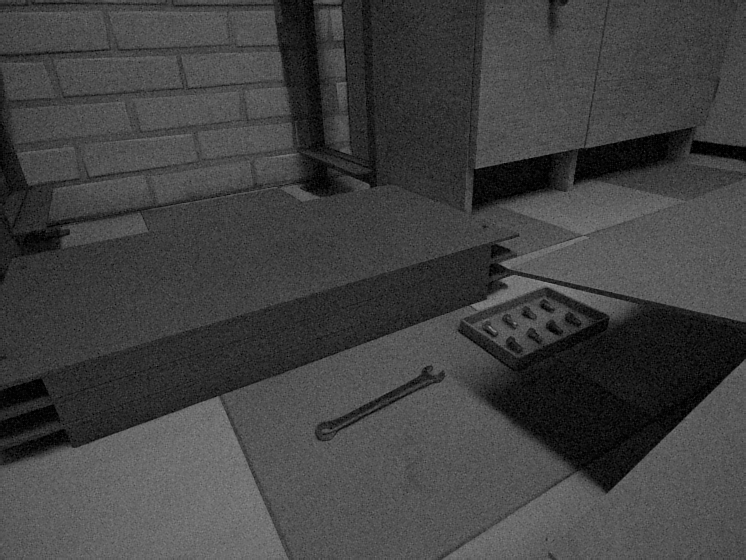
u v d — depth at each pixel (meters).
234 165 1.056
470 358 0.474
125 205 0.973
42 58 0.821
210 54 0.949
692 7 0.930
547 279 0.315
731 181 1.001
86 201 0.934
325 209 0.686
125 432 0.401
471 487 0.336
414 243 0.553
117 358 0.376
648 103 0.973
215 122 1.001
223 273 0.499
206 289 0.466
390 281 0.492
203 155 1.014
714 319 0.233
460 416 0.401
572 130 0.887
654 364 0.454
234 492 0.341
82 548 0.306
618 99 0.921
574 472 0.346
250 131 1.046
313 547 0.301
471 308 0.564
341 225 0.621
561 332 0.498
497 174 0.927
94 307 0.442
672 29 0.924
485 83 0.744
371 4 0.720
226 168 1.049
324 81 1.089
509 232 0.572
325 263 0.511
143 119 0.932
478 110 0.758
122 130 0.921
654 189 0.974
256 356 0.442
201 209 0.977
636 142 1.118
